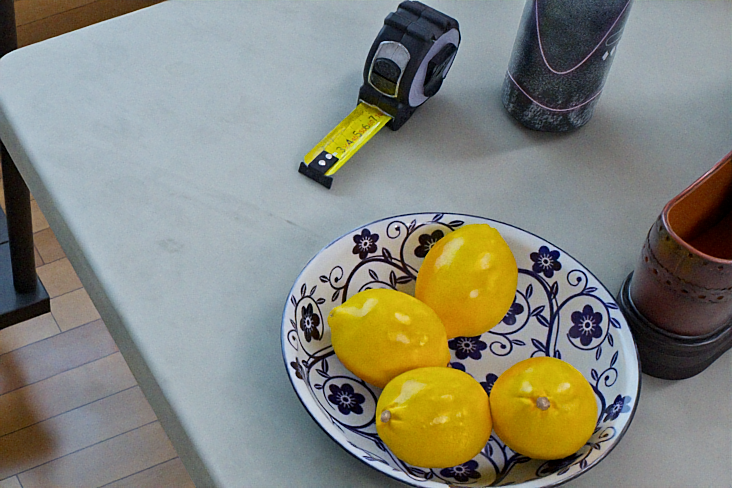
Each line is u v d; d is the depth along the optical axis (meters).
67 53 1.121
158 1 2.260
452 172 1.017
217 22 1.132
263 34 1.120
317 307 0.915
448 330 0.886
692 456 0.863
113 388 1.806
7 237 1.747
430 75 1.027
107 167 1.042
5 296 1.690
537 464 0.845
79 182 1.035
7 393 1.812
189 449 0.907
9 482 1.731
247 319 0.948
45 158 1.052
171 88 1.089
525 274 0.921
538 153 1.023
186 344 0.939
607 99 1.052
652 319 0.874
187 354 0.934
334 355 0.908
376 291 0.872
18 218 1.587
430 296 0.887
